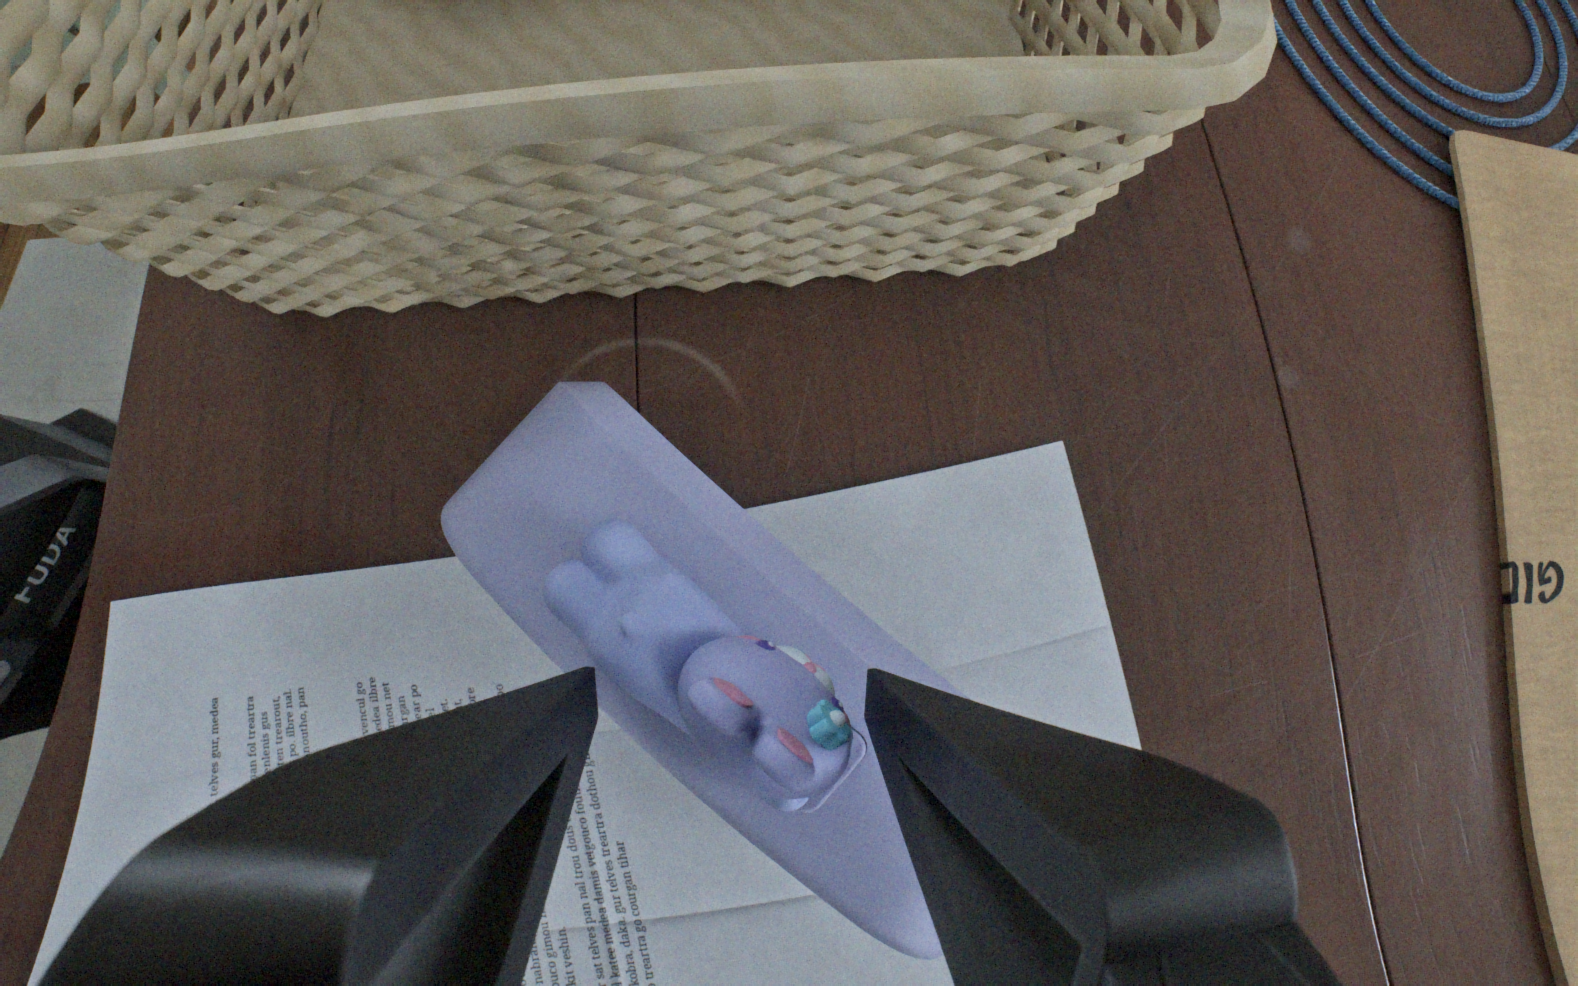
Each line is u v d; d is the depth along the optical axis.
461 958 0.076
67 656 0.253
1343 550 0.227
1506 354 0.247
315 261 0.196
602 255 0.213
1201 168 0.273
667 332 0.245
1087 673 0.212
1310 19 0.302
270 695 0.196
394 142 0.135
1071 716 0.207
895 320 0.249
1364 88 0.291
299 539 0.216
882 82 0.139
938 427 0.238
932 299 0.252
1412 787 0.200
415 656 0.205
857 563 0.221
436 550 0.218
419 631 0.207
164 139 0.136
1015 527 0.226
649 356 0.242
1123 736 0.205
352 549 0.216
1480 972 0.182
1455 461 0.238
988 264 0.254
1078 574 0.222
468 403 0.234
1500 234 0.262
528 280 0.227
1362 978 0.181
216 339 0.237
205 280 0.198
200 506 0.216
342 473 0.224
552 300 0.247
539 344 0.242
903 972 0.180
